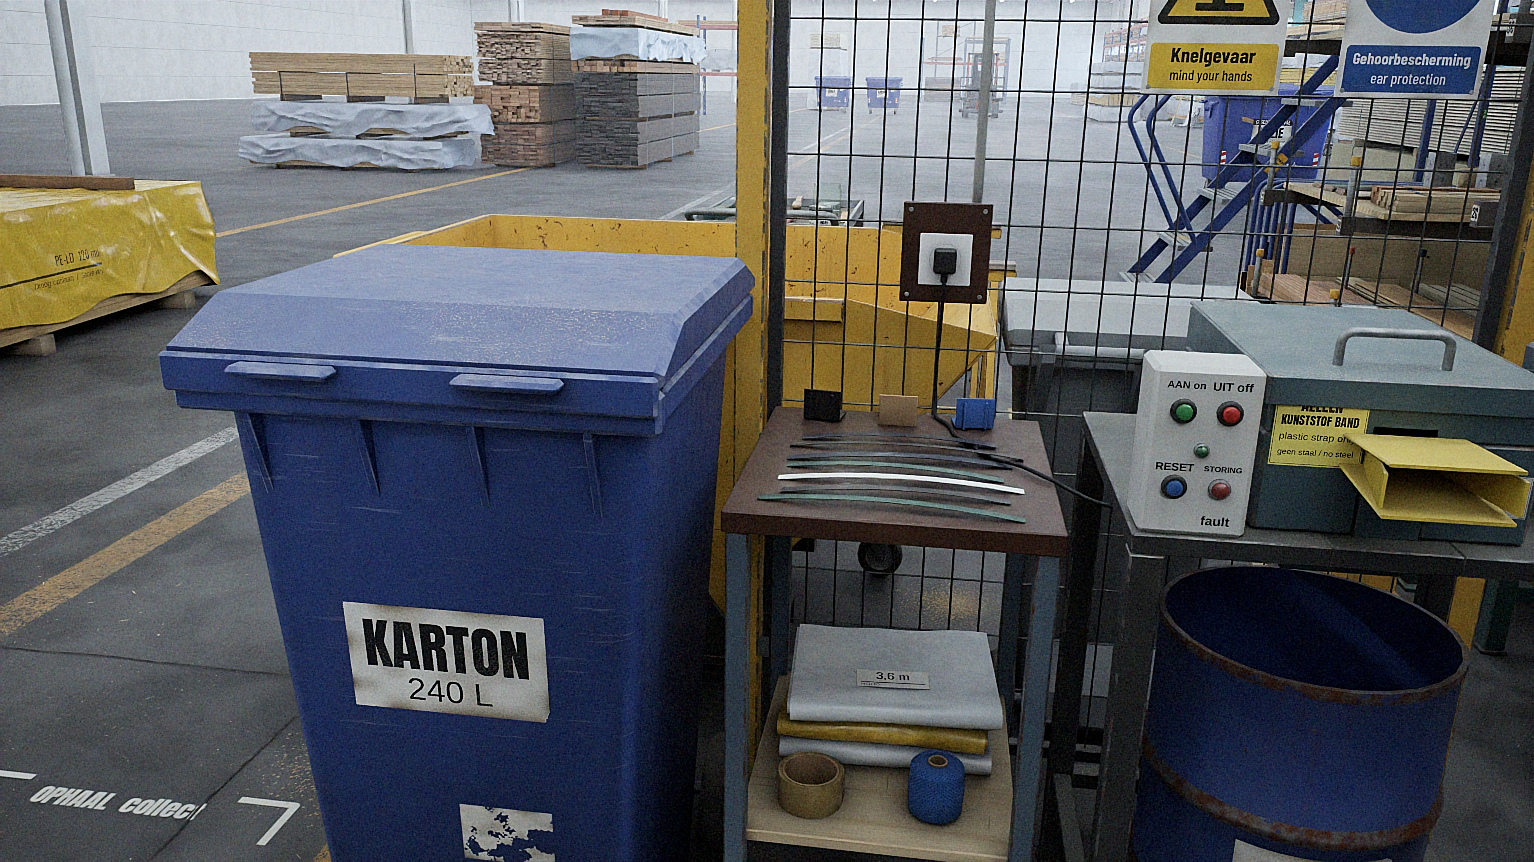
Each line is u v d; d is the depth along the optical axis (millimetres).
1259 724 1457
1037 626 1437
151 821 2104
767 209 1900
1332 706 1411
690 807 1958
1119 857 1456
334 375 1272
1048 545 1399
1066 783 1940
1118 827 1444
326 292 1401
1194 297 1837
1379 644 1692
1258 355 1388
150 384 4975
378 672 1459
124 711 2460
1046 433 2199
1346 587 1715
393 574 1405
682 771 1830
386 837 1553
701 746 2368
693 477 1632
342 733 1503
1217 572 1751
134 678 2592
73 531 3400
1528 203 1713
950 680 1768
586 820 1491
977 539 1411
